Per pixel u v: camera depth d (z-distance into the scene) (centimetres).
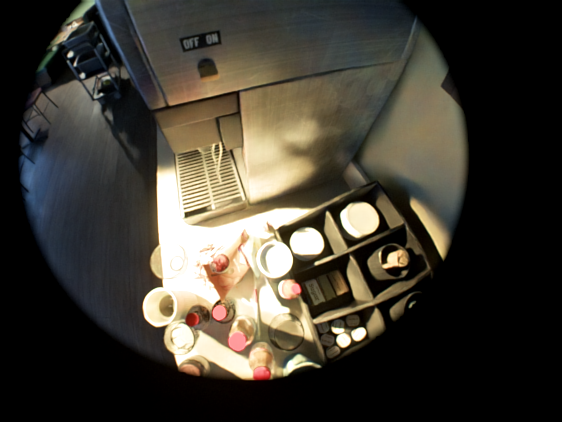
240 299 54.0
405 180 49.8
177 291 45.8
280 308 51.9
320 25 25.3
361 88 37.5
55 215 168.6
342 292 48.5
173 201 74.3
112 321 116.3
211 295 55.0
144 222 161.9
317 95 35.8
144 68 23.7
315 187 73.9
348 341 42.2
